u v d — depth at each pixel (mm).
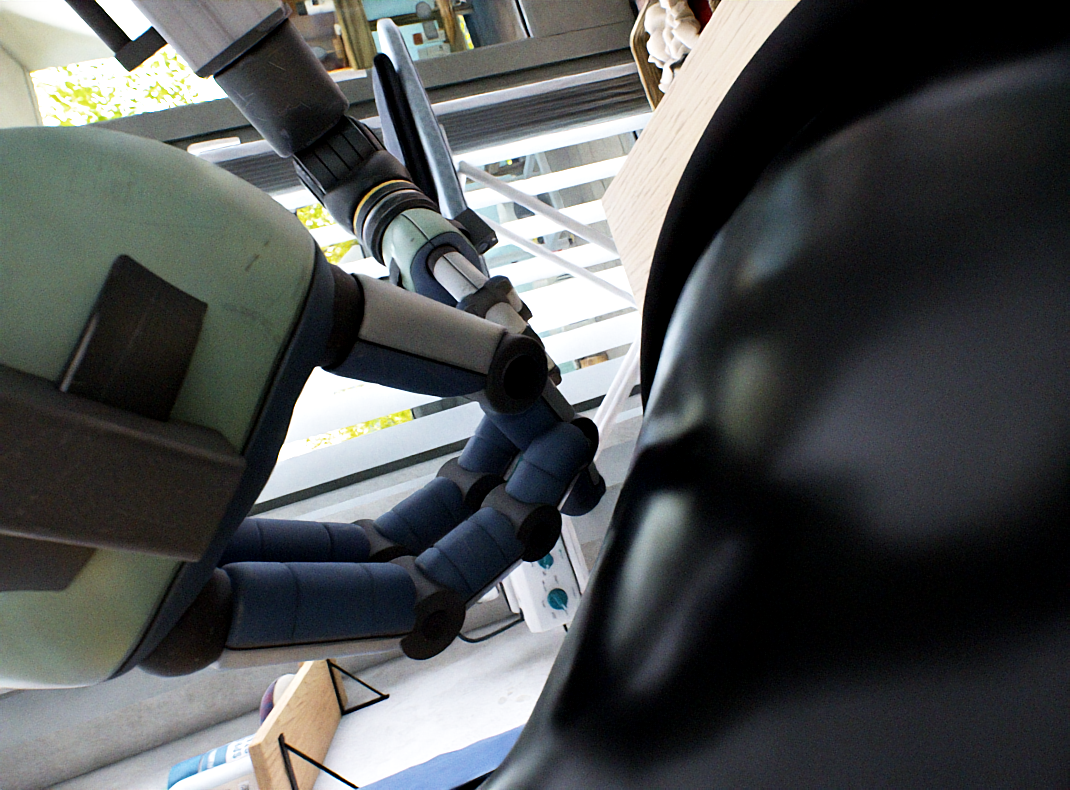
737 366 96
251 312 88
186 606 93
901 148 78
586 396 1509
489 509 147
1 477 58
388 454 1429
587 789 80
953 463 59
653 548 95
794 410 79
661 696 78
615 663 89
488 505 152
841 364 75
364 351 114
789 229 96
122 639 85
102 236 76
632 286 353
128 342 73
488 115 1574
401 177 418
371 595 120
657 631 84
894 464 64
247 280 87
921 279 69
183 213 83
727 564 78
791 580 69
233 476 73
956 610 54
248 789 839
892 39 105
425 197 407
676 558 88
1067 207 57
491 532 141
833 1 94
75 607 79
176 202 83
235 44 361
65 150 78
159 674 96
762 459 81
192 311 81
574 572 1085
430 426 1488
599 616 101
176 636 94
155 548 69
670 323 158
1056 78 62
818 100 124
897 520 61
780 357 86
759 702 66
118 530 66
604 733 83
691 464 96
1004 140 65
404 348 119
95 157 79
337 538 140
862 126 88
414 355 121
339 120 425
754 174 149
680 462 100
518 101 1584
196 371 82
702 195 154
